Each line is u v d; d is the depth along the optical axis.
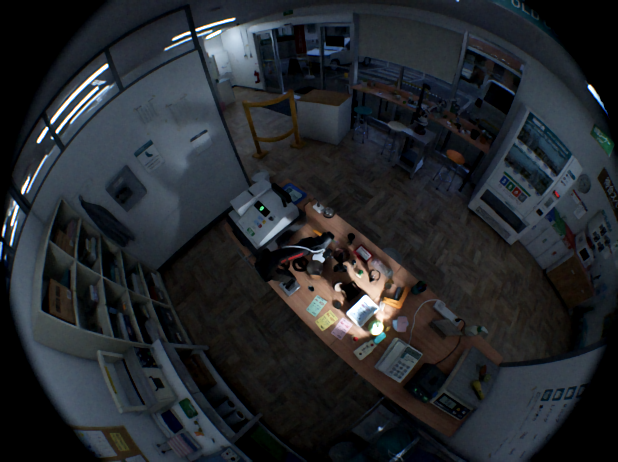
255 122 3.954
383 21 1.685
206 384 1.235
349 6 1.680
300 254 0.852
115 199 1.140
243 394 1.432
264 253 0.755
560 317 1.148
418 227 2.301
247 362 1.620
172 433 0.600
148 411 0.569
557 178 0.877
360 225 2.365
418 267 2.035
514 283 1.727
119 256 1.385
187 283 2.078
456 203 2.471
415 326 0.947
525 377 0.387
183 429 0.643
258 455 0.922
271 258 0.749
